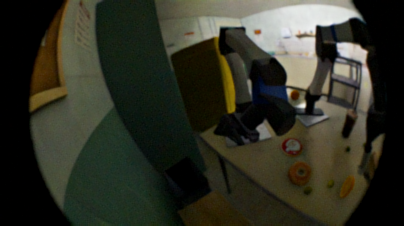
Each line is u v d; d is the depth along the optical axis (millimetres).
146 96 664
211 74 1211
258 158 359
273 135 435
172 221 370
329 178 150
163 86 712
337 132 265
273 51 2882
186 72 1431
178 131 856
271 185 250
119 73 527
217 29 2856
